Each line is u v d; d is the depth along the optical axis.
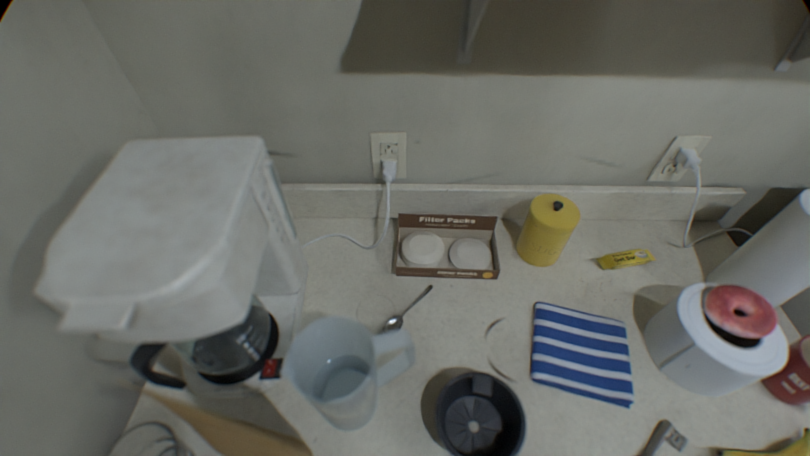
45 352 0.466
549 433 0.536
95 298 0.322
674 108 0.639
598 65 0.581
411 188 0.753
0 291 0.410
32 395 0.447
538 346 0.613
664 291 0.697
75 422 0.509
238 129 0.679
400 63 0.582
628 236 0.788
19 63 0.423
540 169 0.752
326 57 0.575
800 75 0.585
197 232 0.372
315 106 0.642
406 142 0.702
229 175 0.431
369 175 0.768
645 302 0.681
